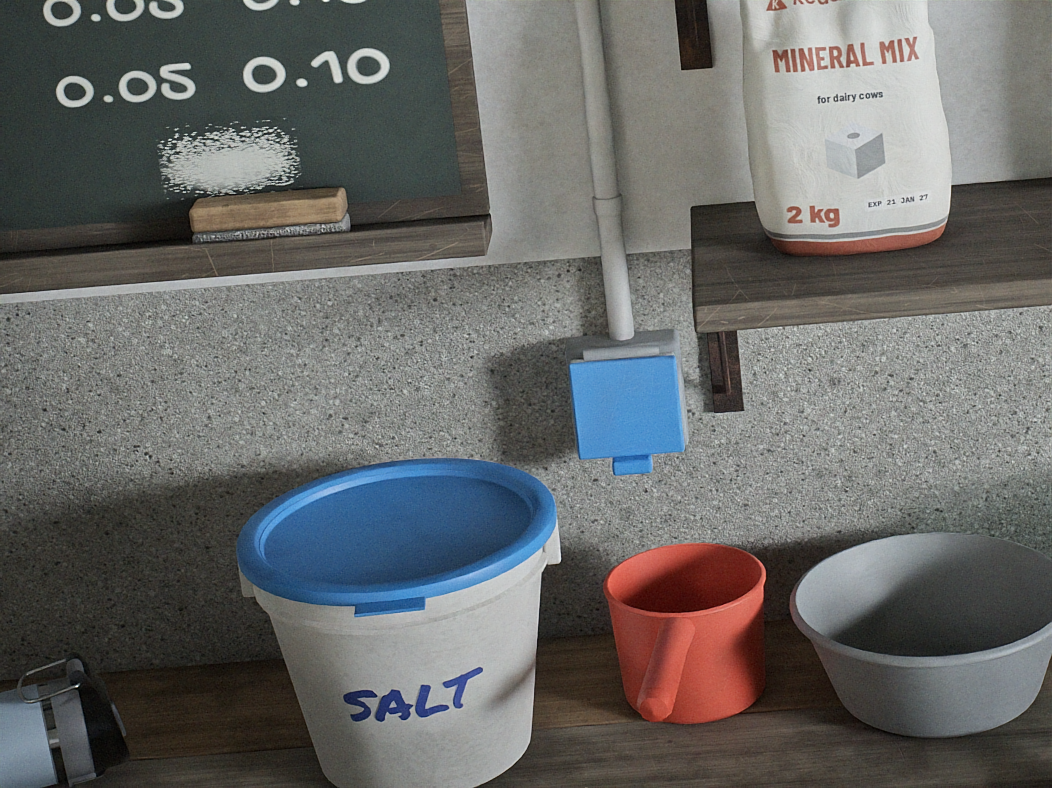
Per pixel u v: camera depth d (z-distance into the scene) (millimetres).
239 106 1893
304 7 1874
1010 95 1912
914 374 1967
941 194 1774
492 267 1943
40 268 1871
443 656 1733
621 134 1917
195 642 2019
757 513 1995
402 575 1736
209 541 1998
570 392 1935
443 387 1967
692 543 1936
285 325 1954
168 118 1895
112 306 1949
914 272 1722
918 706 1777
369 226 1917
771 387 1969
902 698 1777
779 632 1988
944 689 1764
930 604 1945
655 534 1999
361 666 1730
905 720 1790
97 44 1880
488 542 1779
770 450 1982
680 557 1938
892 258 1757
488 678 1763
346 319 1953
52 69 1885
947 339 1960
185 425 1973
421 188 1910
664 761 1800
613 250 1918
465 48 1883
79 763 1804
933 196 1768
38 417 1971
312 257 1871
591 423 1919
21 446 1977
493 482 1886
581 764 1806
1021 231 1793
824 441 1981
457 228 1866
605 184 1904
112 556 2000
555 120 1914
